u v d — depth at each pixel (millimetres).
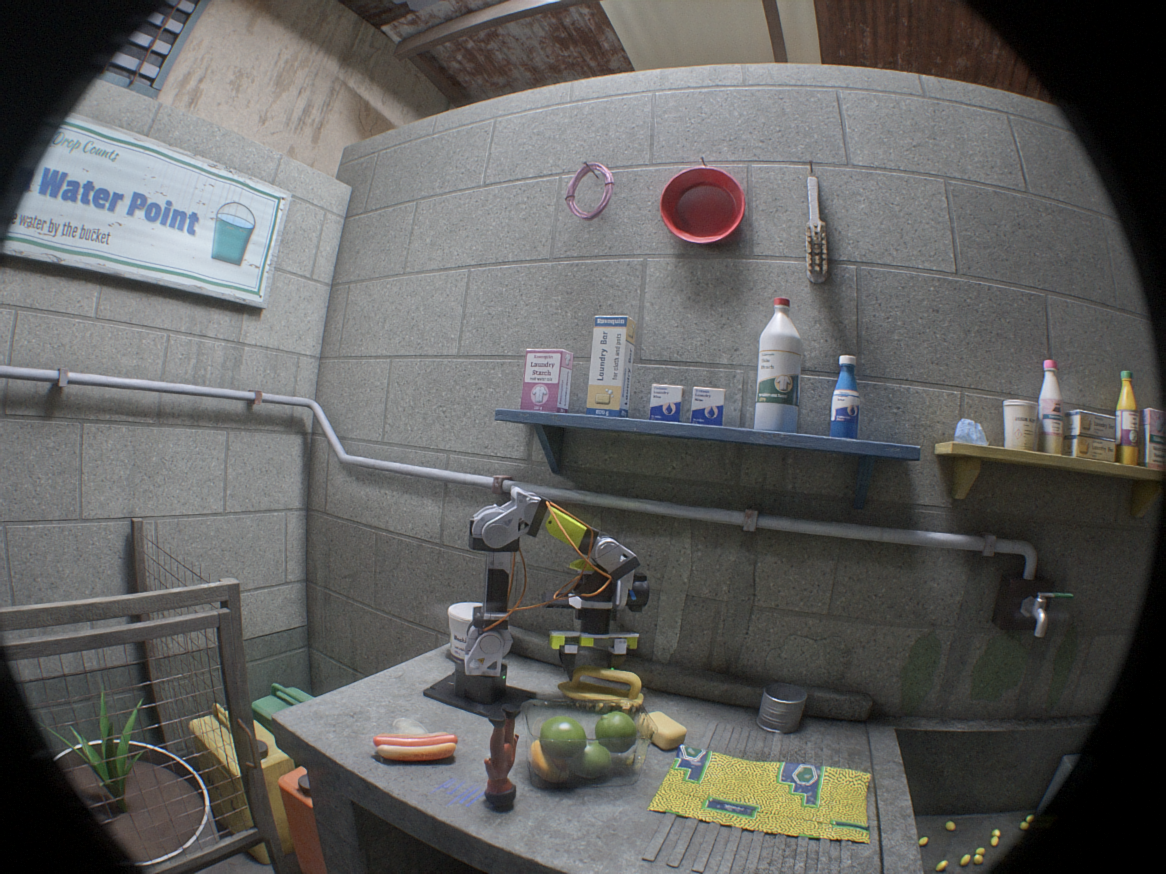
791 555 969
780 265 987
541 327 1211
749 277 1015
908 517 871
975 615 789
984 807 662
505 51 1706
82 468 843
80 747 696
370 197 1484
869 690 878
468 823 551
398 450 1381
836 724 842
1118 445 598
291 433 1465
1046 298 724
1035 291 737
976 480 808
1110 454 594
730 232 998
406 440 1369
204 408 1174
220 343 1195
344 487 1470
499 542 885
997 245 773
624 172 1132
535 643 1139
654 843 530
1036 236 724
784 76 962
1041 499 736
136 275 903
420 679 965
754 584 996
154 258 940
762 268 1003
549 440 1116
